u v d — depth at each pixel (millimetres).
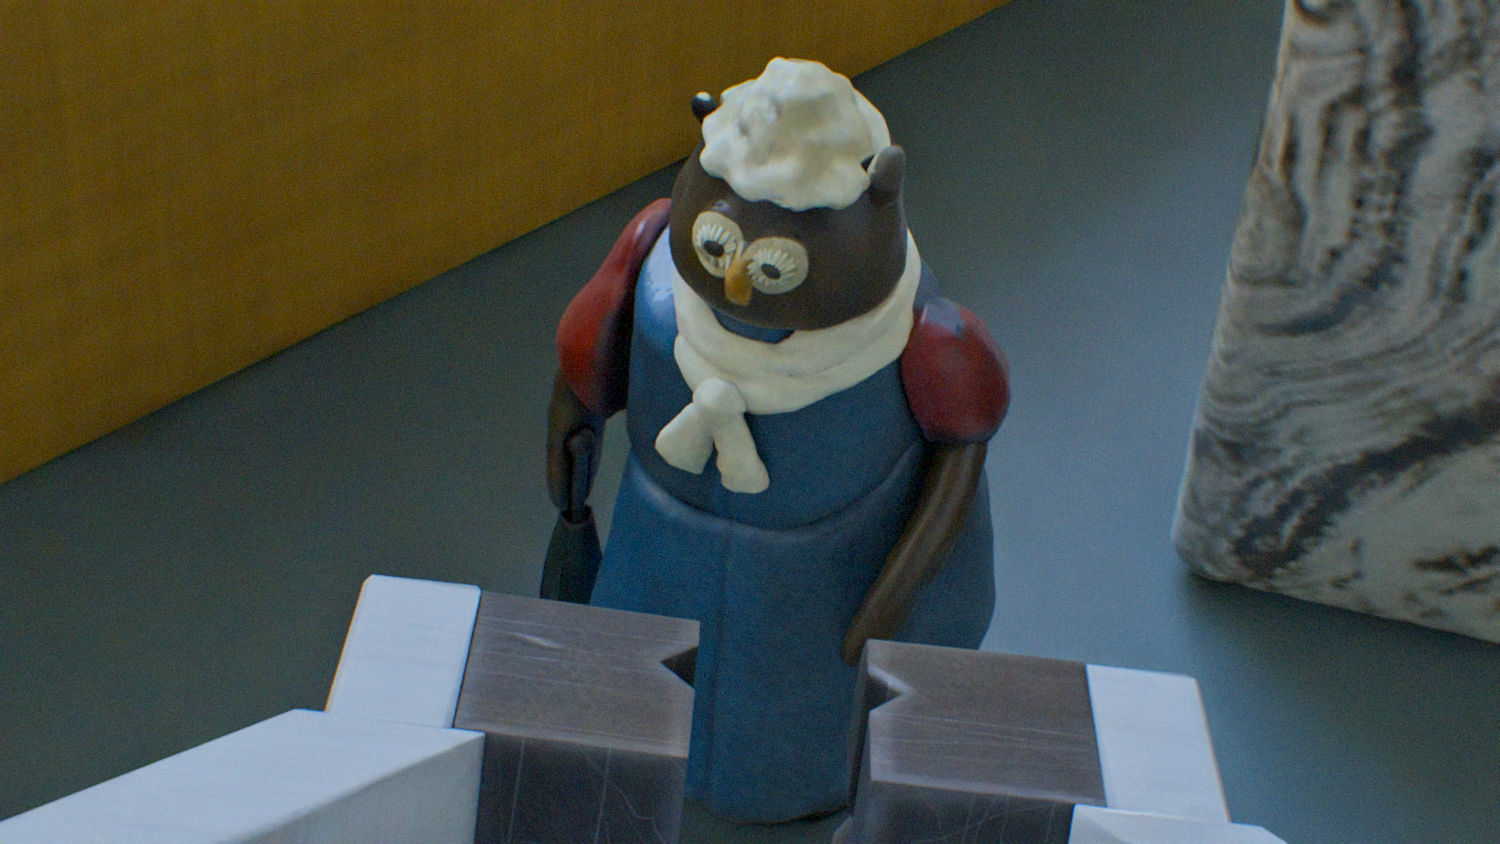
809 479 206
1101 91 281
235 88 234
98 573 242
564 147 259
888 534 211
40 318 235
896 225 201
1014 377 260
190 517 245
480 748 145
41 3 219
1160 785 148
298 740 141
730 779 222
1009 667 158
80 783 230
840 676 216
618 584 219
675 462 207
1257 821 234
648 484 214
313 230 247
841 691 217
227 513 246
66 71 223
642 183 271
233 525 245
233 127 236
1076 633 244
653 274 208
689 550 213
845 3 270
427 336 259
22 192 227
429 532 246
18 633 238
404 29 241
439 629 153
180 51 228
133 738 232
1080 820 145
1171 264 269
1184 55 285
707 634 216
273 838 133
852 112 197
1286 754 238
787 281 198
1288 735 239
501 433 253
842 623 214
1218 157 277
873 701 156
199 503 246
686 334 204
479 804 146
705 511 212
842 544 211
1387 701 242
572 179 262
